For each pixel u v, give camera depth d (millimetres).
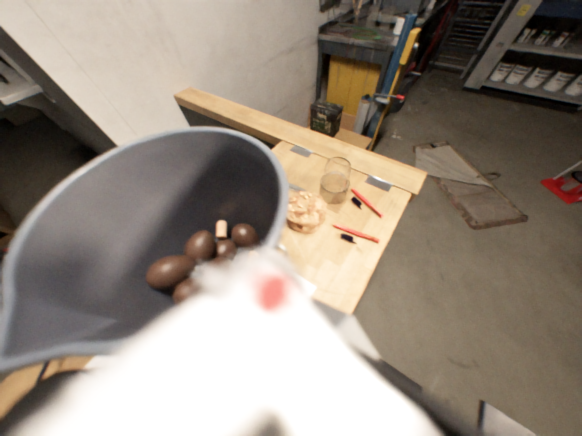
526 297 1263
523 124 2262
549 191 1721
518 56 2473
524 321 1191
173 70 913
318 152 674
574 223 1540
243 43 1126
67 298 201
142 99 871
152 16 770
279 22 1254
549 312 1212
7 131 2646
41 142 2468
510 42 2209
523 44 2238
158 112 945
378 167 622
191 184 367
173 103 980
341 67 1696
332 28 1527
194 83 1015
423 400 53
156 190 337
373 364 69
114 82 773
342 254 465
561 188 1672
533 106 2456
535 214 1599
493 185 1753
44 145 2429
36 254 204
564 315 1199
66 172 2130
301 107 1920
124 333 181
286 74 1532
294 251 475
